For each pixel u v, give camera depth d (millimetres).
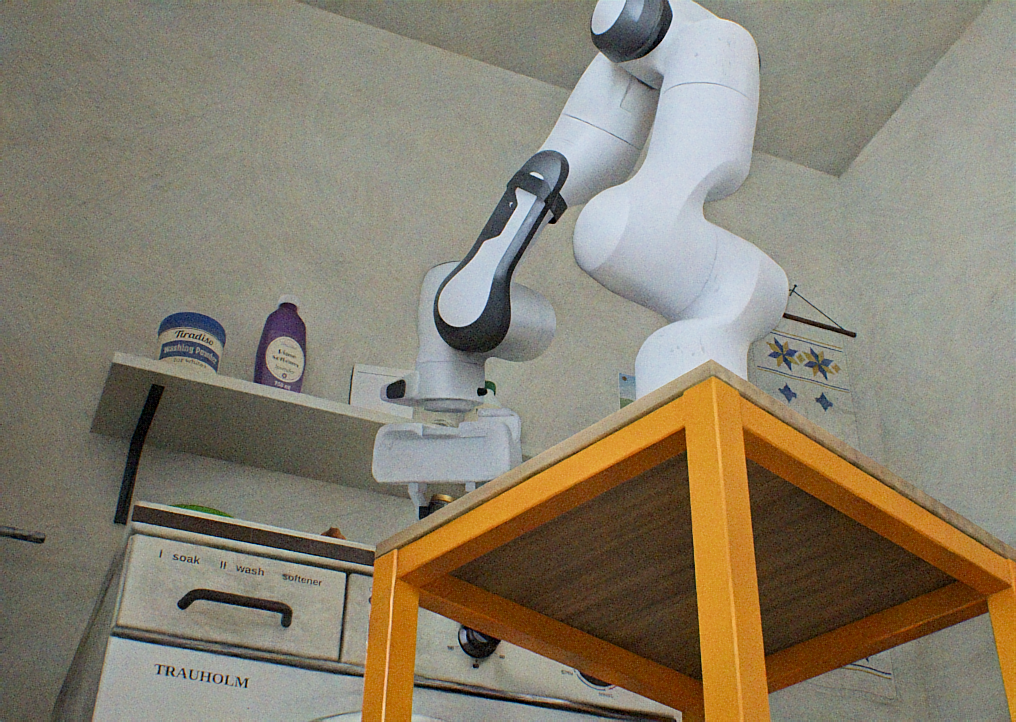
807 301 2983
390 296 2529
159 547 1397
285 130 2647
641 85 1697
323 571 1457
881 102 3106
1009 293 2592
